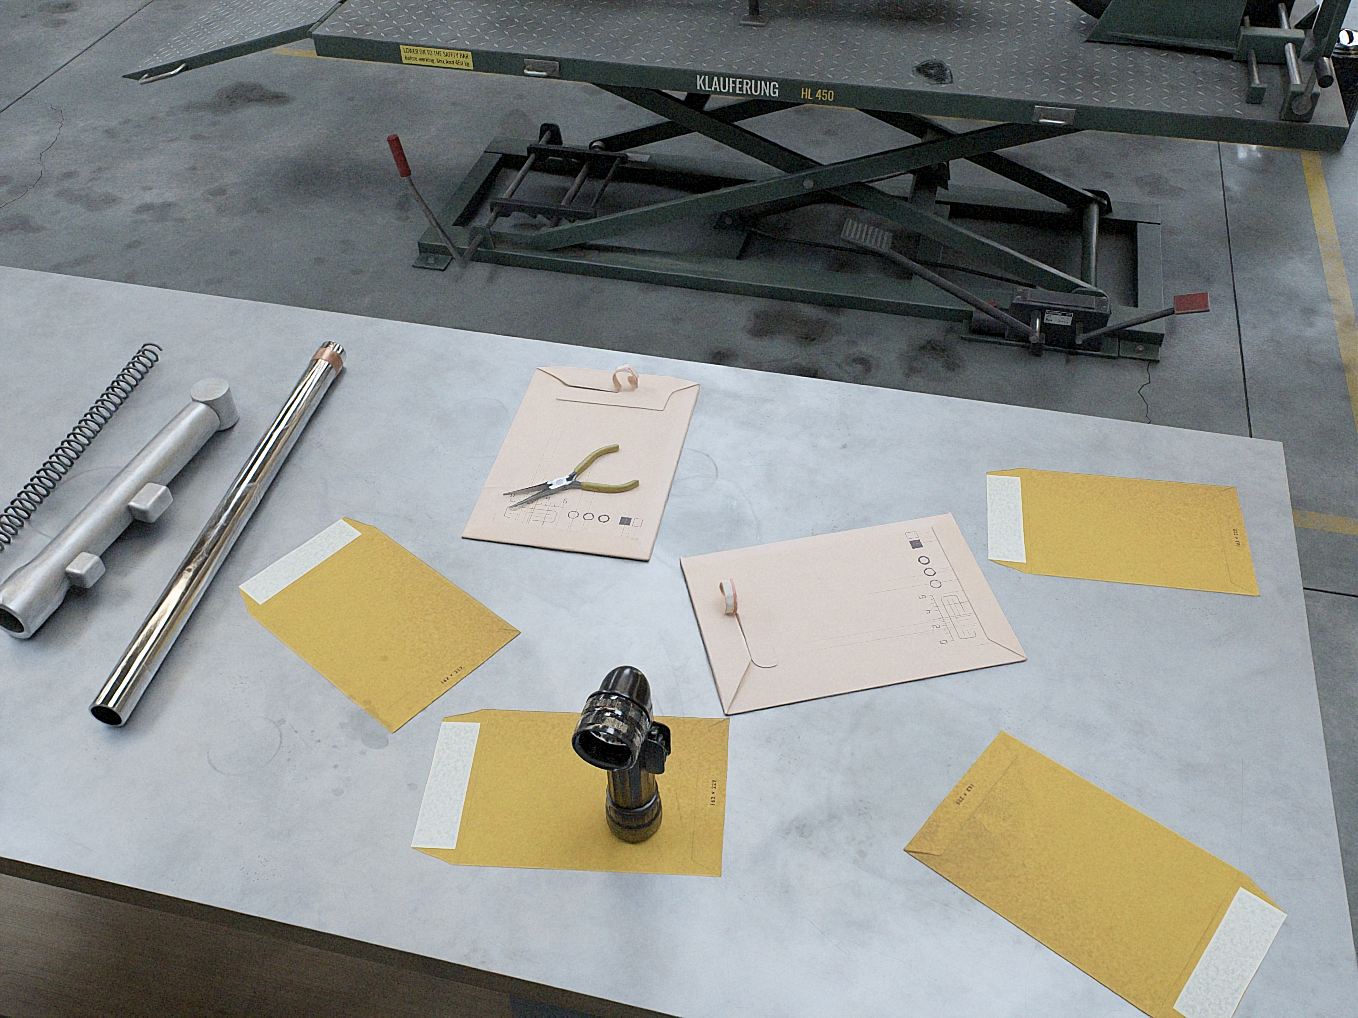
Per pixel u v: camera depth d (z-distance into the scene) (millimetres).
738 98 3939
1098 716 1160
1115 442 1434
